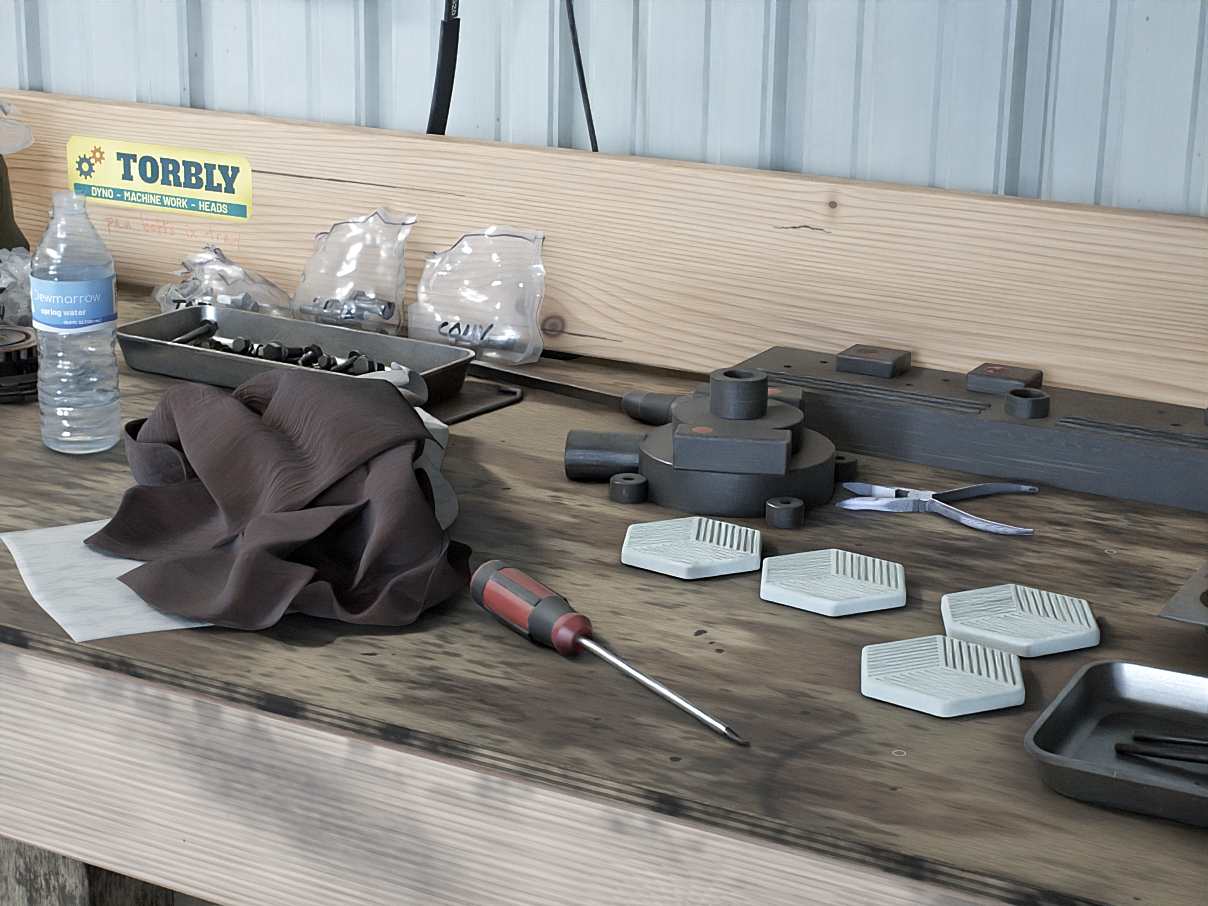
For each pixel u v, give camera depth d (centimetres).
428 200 211.2
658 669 136.2
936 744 126.3
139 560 153.3
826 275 193.0
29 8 248.8
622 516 164.3
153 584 146.0
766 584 147.6
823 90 203.8
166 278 229.3
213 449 154.0
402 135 212.3
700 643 140.4
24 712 142.4
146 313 223.0
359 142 213.4
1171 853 114.0
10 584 148.4
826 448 169.9
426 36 223.2
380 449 150.6
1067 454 171.9
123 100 244.2
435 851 128.5
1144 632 143.7
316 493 149.2
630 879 122.2
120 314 222.3
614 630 142.3
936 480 174.2
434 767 127.0
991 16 194.5
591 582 150.7
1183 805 116.2
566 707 130.4
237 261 224.2
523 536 159.6
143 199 228.1
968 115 197.7
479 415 189.6
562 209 204.3
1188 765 123.4
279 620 142.9
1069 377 184.5
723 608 146.5
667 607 146.4
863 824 116.5
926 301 189.0
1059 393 182.3
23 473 171.7
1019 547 159.3
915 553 157.6
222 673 134.4
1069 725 126.5
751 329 197.8
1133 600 149.3
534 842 124.8
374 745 128.8
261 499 152.5
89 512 163.0
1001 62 195.1
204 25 238.7
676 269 200.0
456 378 193.9
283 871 134.7
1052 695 133.4
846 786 120.8
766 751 125.0
